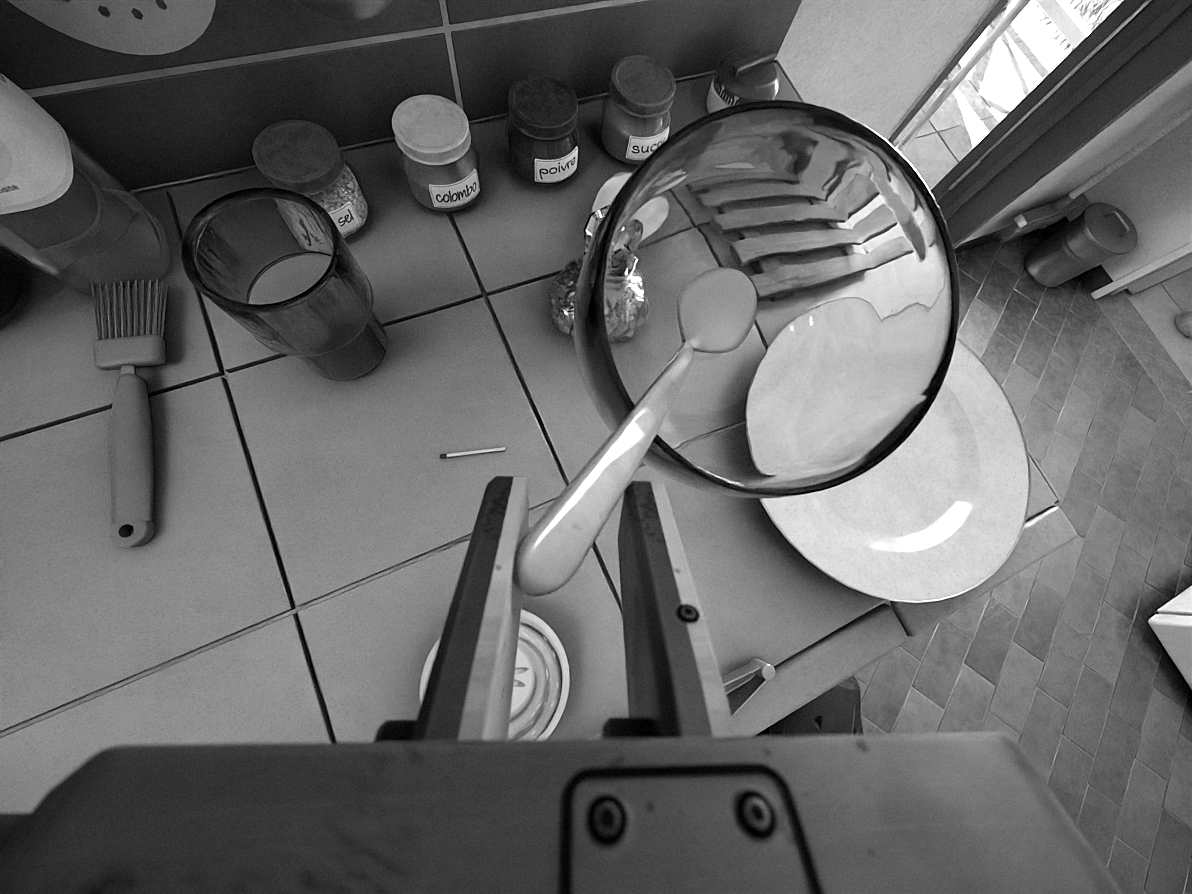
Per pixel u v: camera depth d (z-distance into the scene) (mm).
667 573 80
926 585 361
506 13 366
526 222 418
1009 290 1640
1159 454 1544
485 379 374
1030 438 1487
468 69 392
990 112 1878
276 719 295
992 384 419
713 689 62
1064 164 1272
